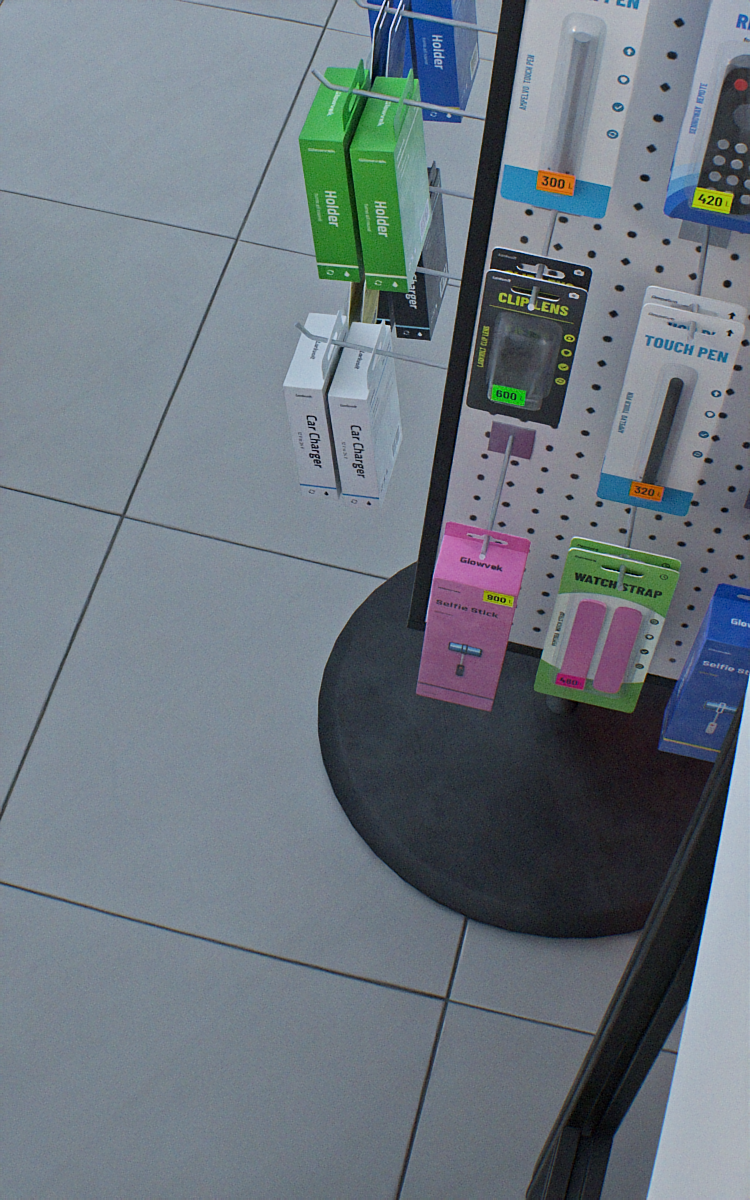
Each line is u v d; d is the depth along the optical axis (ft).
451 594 4.347
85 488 6.826
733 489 4.452
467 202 7.931
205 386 7.181
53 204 7.842
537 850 5.771
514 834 5.806
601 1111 4.494
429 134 8.222
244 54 8.560
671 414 3.852
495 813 5.854
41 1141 5.180
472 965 5.603
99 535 6.683
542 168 3.534
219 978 5.554
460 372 4.416
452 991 5.543
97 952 5.599
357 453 4.787
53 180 7.946
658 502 4.098
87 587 6.528
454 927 5.690
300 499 6.823
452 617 4.433
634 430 3.956
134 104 8.298
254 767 6.064
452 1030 5.456
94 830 5.888
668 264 4.019
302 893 5.759
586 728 6.019
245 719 6.187
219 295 7.512
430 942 5.654
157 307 7.454
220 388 7.176
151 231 7.747
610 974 5.588
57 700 6.214
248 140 8.155
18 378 7.178
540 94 3.411
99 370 7.218
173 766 6.057
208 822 5.921
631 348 4.221
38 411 7.069
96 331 7.356
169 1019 5.457
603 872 5.726
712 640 4.200
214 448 6.974
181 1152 5.174
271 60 8.536
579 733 6.008
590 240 4.032
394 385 4.930
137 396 7.134
